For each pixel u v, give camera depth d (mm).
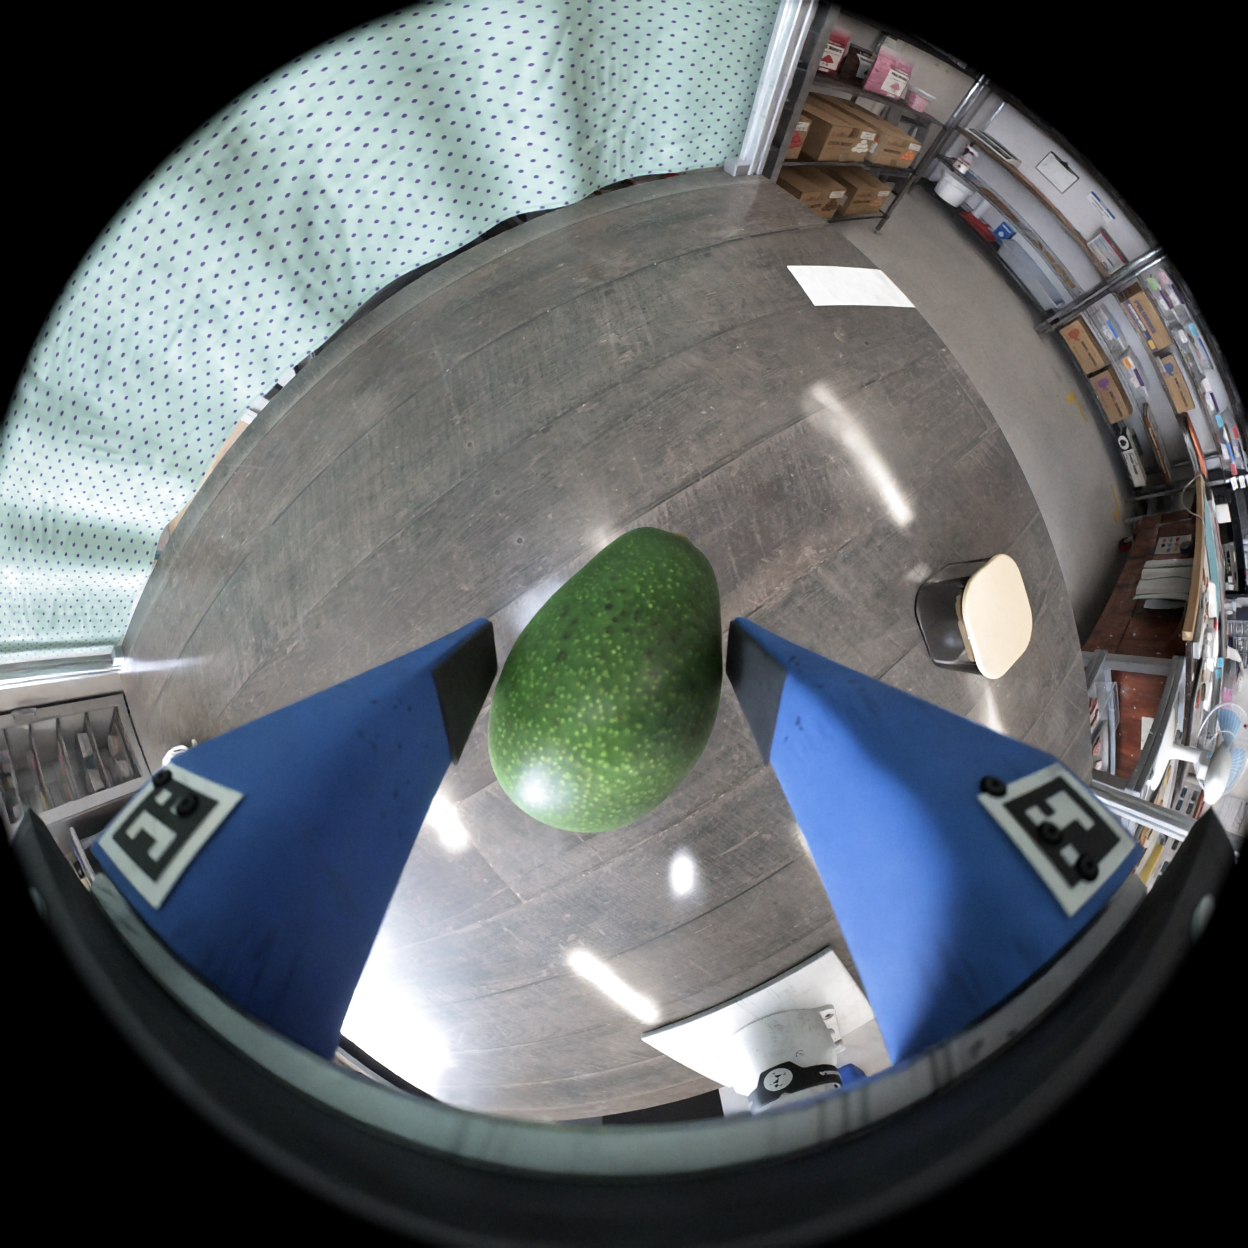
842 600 365
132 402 158
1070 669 371
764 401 361
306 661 362
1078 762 374
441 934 369
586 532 363
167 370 183
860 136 452
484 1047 374
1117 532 1161
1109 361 817
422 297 355
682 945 371
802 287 358
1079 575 1160
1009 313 1133
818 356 361
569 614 93
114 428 149
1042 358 1139
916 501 364
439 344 357
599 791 84
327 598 361
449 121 152
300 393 356
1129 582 847
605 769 82
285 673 362
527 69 104
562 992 371
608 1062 375
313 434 358
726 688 366
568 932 369
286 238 179
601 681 84
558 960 370
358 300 343
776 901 371
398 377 358
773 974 373
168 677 360
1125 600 823
